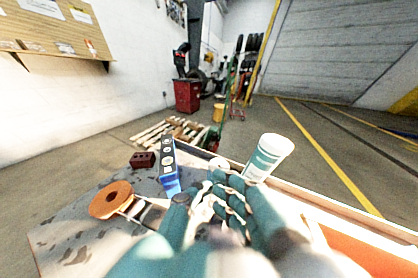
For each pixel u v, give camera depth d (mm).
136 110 2246
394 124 2943
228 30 5268
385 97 4058
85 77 1423
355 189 1102
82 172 1097
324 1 3554
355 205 960
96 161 1232
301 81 4882
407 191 1116
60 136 1382
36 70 1092
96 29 1372
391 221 865
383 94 4042
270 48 4817
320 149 1694
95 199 250
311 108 3999
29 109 1124
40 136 1240
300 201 304
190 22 2797
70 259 191
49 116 1254
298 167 1328
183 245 86
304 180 1164
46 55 1103
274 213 74
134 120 2238
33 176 1029
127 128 1931
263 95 5918
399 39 3309
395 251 140
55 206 825
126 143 1552
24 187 935
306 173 1251
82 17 1243
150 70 2255
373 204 977
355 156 1588
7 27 907
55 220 237
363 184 1162
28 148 1191
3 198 852
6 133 1051
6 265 576
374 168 1388
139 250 51
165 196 295
